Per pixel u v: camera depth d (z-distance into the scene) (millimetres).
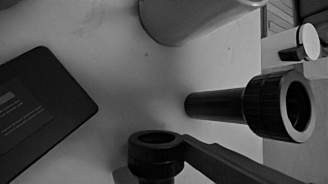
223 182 115
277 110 95
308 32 1093
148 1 148
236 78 238
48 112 108
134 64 166
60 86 113
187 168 184
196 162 137
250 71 255
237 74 240
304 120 113
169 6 129
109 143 147
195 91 200
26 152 101
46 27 133
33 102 105
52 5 136
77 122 115
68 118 113
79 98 117
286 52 1120
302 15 1888
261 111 104
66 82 114
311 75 1716
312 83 2043
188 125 190
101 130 145
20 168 99
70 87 115
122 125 154
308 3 1842
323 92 2173
